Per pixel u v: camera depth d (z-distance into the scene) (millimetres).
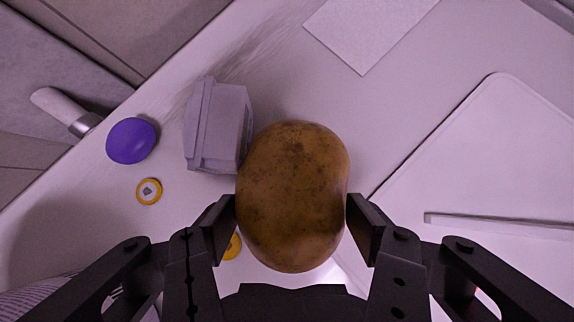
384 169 158
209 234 85
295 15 182
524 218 144
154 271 71
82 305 50
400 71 169
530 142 151
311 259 97
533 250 141
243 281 153
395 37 171
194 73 181
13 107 201
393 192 152
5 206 281
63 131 253
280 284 151
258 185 103
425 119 162
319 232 95
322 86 171
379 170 158
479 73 164
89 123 219
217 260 89
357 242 100
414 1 175
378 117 164
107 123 179
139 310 68
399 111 164
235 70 178
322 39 175
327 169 106
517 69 163
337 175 109
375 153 160
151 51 272
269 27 182
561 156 148
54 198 172
